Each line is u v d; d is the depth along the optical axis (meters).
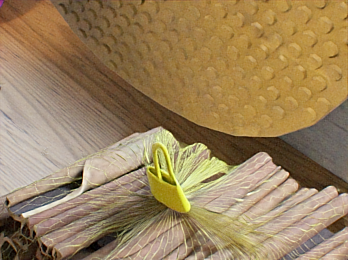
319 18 0.109
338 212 0.209
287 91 0.125
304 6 0.110
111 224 0.200
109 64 0.160
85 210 0.202
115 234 0.204
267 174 0.224
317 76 0.117
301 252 0.198
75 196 0.209
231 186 0.213
